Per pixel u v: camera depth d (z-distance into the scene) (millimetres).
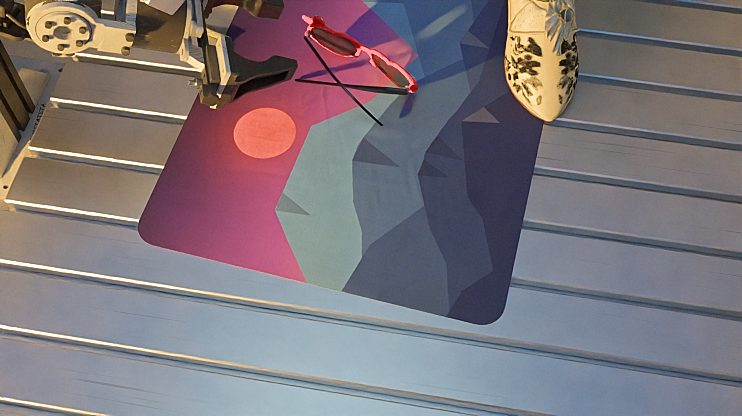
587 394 712
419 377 719
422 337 737
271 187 810
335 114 852
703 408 706
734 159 829
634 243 796
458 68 882
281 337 736
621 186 827
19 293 756
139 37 743
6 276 764
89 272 766
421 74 878
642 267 771
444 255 775
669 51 896
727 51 902
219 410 704
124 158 827
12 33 745
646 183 817
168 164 822
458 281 762
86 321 743
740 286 762
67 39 720
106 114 868
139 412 703
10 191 808
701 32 909
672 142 838
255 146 833
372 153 829
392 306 751
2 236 784
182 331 739
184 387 714
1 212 797
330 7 923
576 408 706
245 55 889
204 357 727
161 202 801
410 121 848
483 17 917
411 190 809
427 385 715
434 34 904
